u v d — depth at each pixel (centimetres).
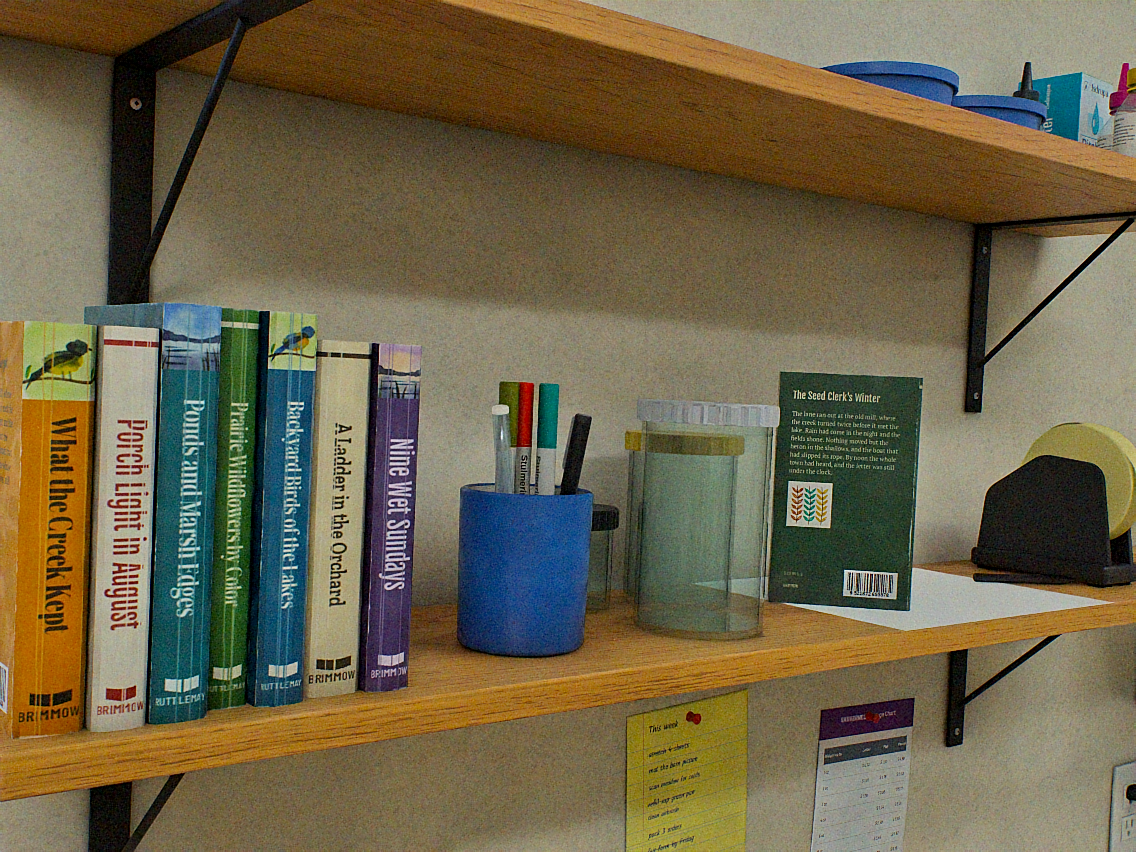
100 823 76.1
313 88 79.9
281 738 59.5
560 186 95.4
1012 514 121.6
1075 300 140.0
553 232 95.2
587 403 98.2
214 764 57.5
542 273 94.8
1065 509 117.3
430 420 89.5
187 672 57.8
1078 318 140.6
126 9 64.1
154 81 75.6
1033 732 139.7
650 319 101.7
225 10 62.0
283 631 61.2
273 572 60.7
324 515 62.8
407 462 65.0
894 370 121.2
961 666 129.7
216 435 58.4
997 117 106.7
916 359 123.2
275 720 59.3
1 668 55.5
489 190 91.5
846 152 92.8
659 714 104.7
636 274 100.5
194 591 57.8
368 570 64.6
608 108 81.7
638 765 103.5
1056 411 139.0
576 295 96.9
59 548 54.6
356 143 84.7
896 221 120.1
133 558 56.0
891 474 96.3
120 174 74.7
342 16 63.4
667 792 105.7
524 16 63.3
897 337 121.2
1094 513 115.1
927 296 123.7
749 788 112.0
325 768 85.9
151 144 75.7
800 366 113.0
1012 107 106.4
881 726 123.0
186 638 57.7
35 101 72.1
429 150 88.2
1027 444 135.9
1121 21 142.5
